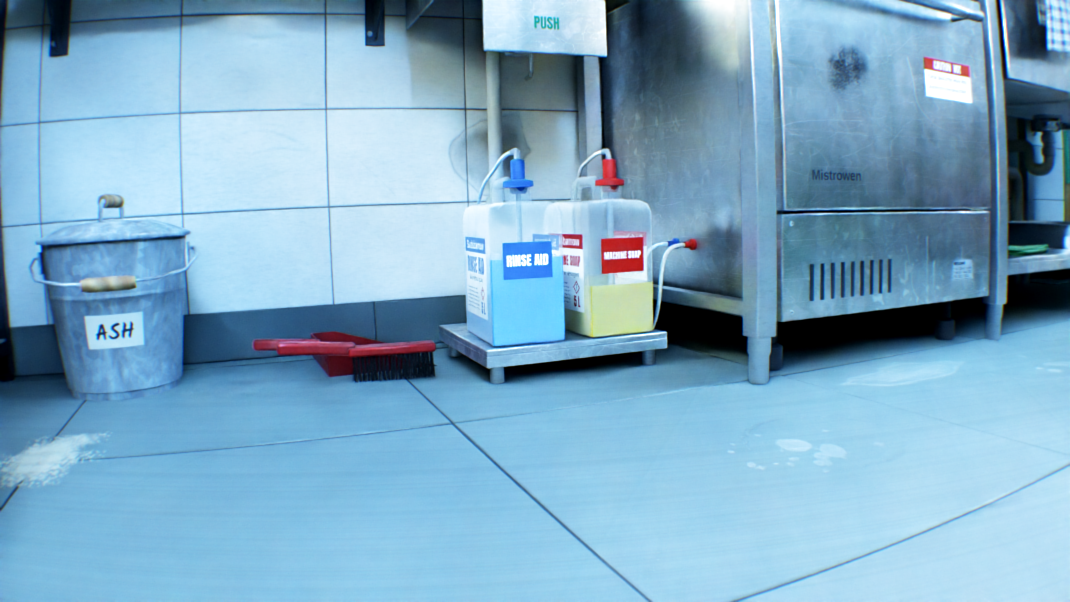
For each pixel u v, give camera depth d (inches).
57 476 29.99
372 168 61.05
